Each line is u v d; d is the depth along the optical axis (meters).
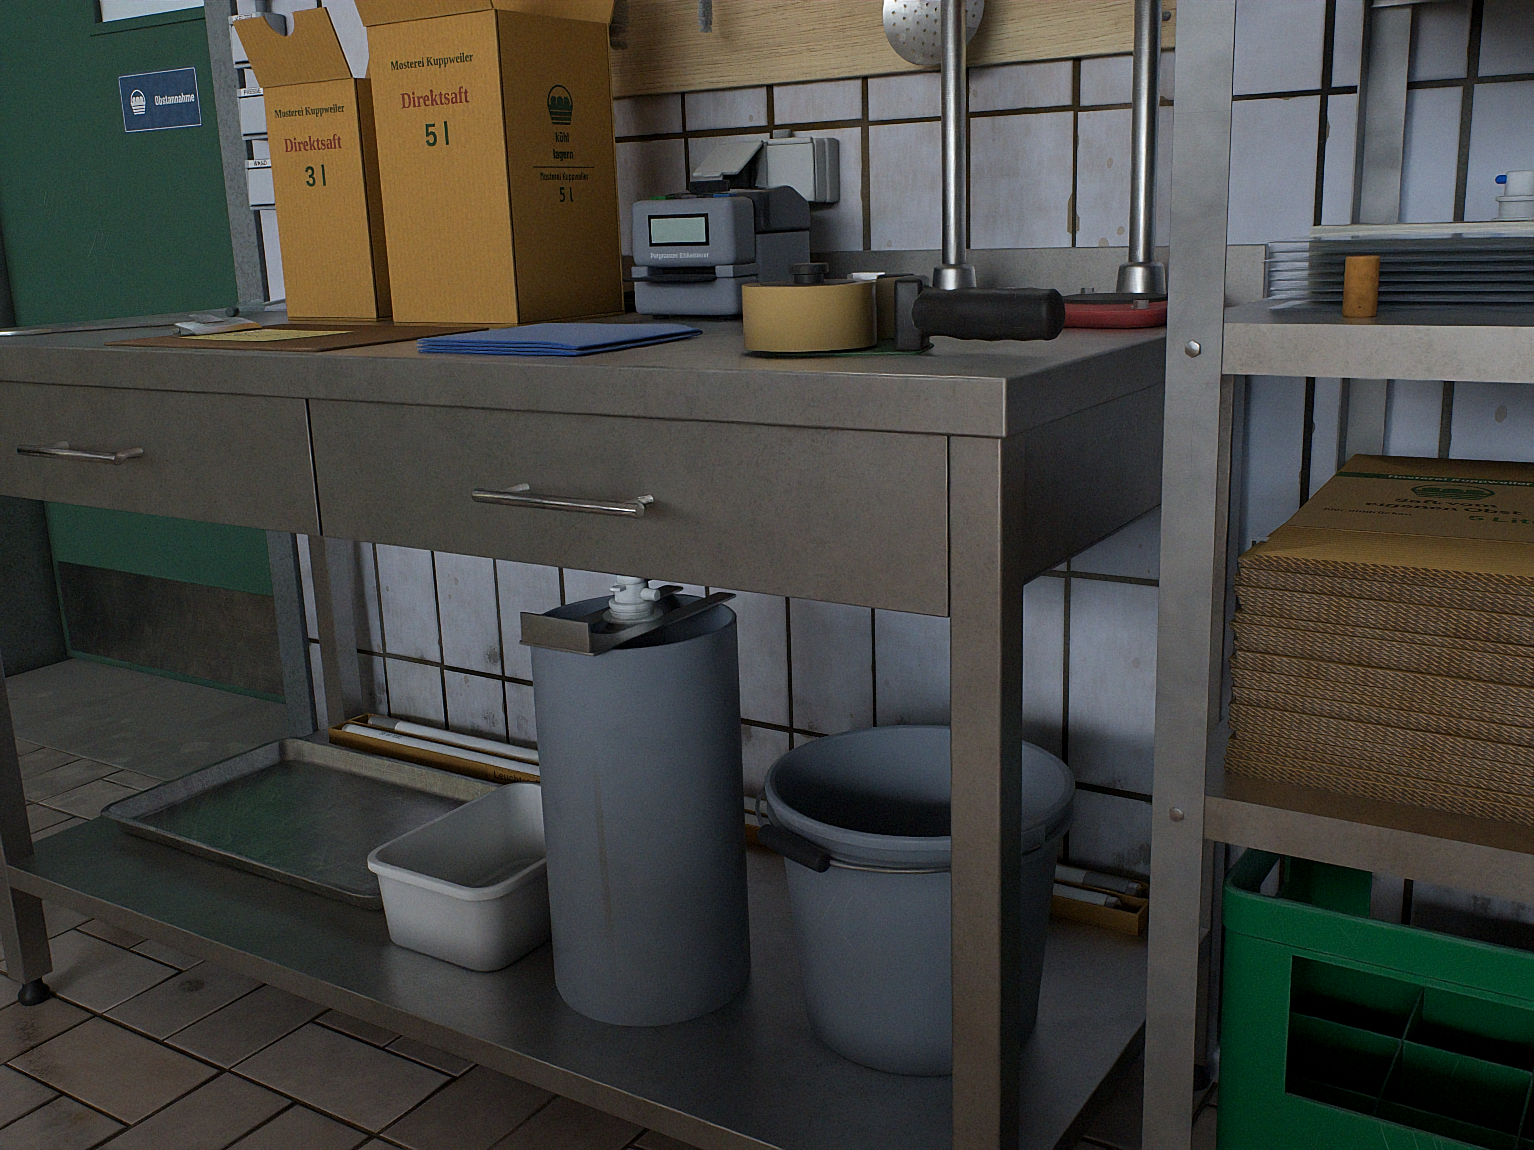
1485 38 1.323
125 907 1.712
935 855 1.243
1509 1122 1.181
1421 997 1.279
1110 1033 1.382
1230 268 1.454
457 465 1.263
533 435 1.209
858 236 1.706
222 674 3.104
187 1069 1.740
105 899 1.734
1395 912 1.539
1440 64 1.347
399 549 2.245
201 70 2.732
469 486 1.261
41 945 1.890
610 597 1.514
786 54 1.685
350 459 1.335
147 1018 1.855
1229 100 0.902
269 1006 1.874
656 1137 1.580
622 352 1.213
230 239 2.791
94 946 2.047
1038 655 1.699
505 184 1.484
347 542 2.306
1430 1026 1.296
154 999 1.901
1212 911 1.566
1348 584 0.971
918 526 1.032
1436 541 1.006
